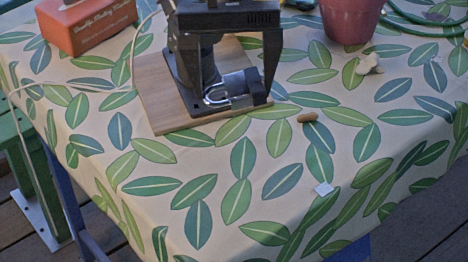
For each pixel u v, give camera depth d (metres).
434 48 1.244
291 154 1.082
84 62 1.282
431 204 1.927
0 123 1.630
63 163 1.246
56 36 1.289
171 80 1.209
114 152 1.111
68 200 1.679
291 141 1.102
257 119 1.143
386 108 1.140
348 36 1.242
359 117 1.130
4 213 2.014
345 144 1.089
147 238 1.039
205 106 1.141
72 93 1.222
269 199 1.021
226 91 0.971
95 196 1.171
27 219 1.993
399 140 1.087
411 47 1.250
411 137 1.090
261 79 0.957
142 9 1.391
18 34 1.363
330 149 1.084
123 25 1.336
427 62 1.217
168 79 1.212
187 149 1.105
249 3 0.854
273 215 1.000
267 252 0.991
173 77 1.206
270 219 0.995
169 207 1.024
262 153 1.088
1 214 2.012
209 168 1.073
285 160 1.074
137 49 1.297
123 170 1.082
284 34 1.300
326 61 1.236
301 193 1.025
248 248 0.964
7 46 1.337
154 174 1.072
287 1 1.351
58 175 1.613
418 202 1.936
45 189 1.769
